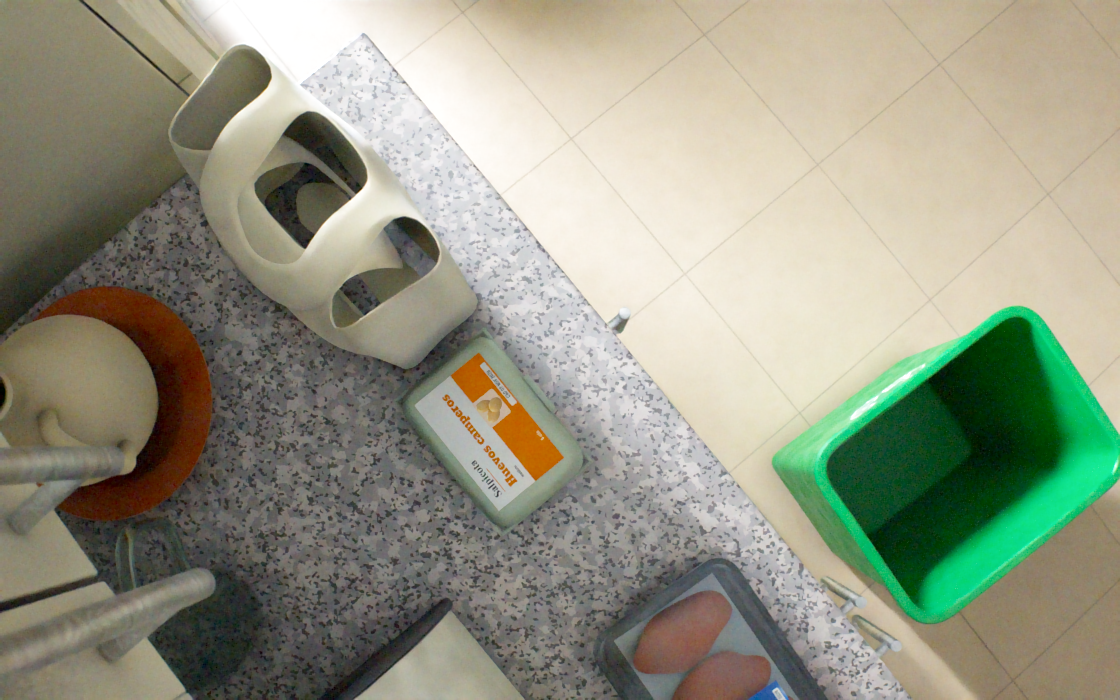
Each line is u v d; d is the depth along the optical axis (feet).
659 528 3.030
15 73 2.346
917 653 5.866
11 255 3.046
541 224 6.107
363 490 3.047
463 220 3.115
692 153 6.137
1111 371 6.000
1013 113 6.147
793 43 6.194
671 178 6.125
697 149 6.139
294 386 3.076
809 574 3.018
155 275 3.110
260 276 2.443
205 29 5.881
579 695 2.989
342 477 3.051
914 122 6.145
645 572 3.019
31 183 2.804
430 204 3.121
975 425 5.725
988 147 6.128
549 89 6.180
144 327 2.992
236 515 3.043
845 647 2.993
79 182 3.000
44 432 2.323
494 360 2.852
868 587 5.904
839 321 6.042
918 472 5.953
